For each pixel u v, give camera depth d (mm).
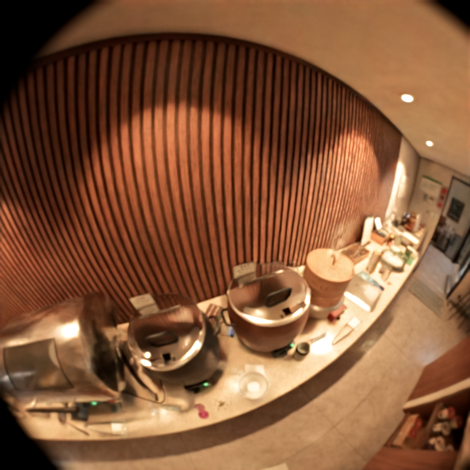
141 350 327
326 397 986
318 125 657
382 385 952
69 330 180
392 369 1068
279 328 493
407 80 262
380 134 908
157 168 462
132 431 210
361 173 1023
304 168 785
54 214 251
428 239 2002
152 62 198
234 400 459
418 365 986
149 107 306
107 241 452
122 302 607
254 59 342
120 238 496
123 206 440
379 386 953
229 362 610
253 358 636
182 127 415
